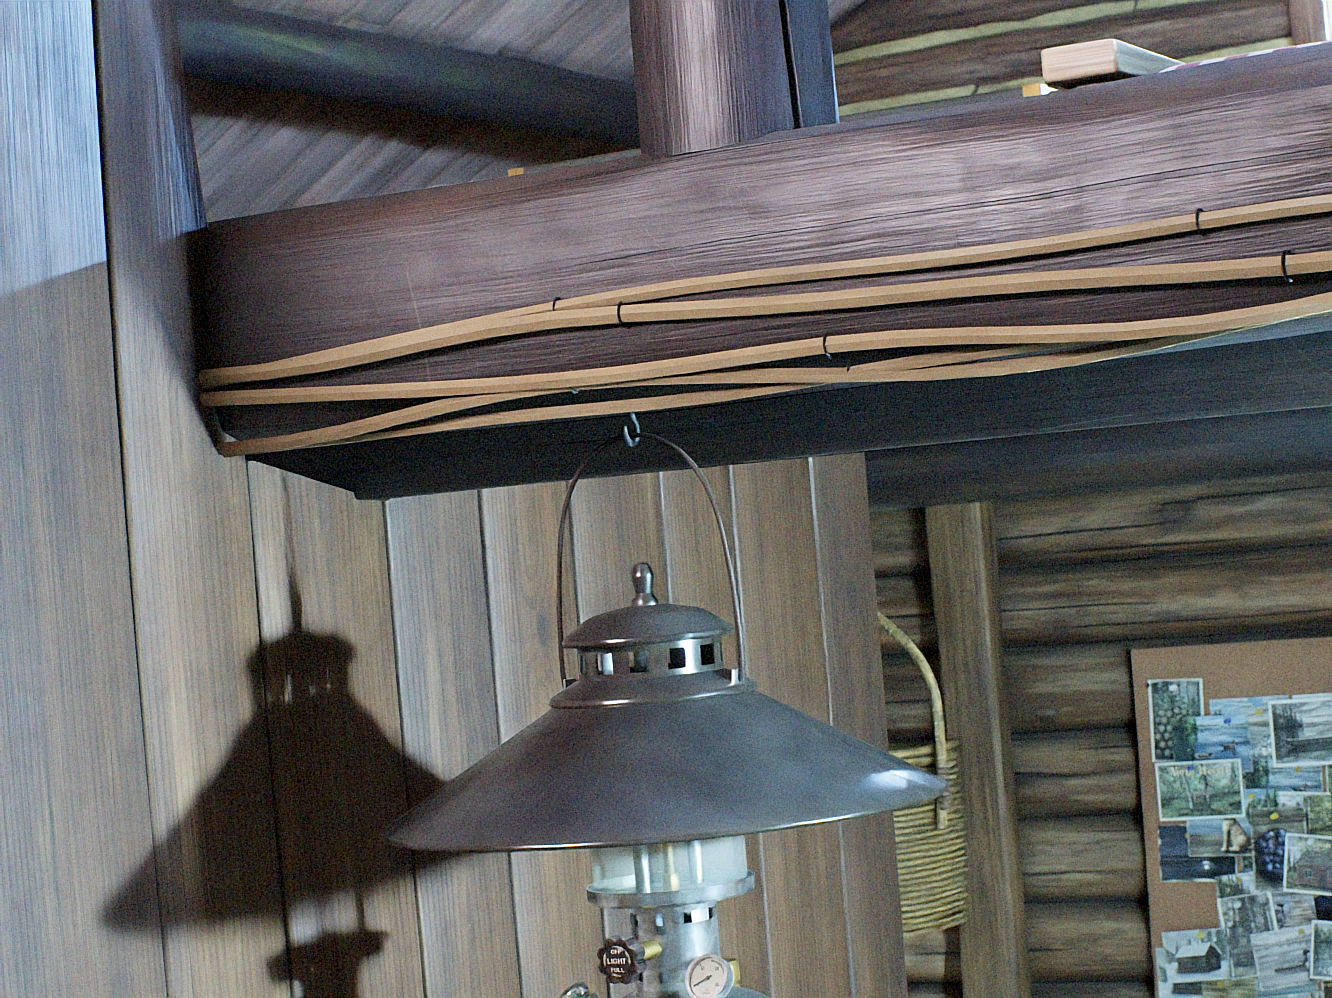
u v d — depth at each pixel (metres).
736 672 1.876
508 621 2.312
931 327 1.715
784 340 1.766
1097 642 4.393
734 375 1.778
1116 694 4.329
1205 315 1.606
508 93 6.863
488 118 6.881
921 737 4.558
